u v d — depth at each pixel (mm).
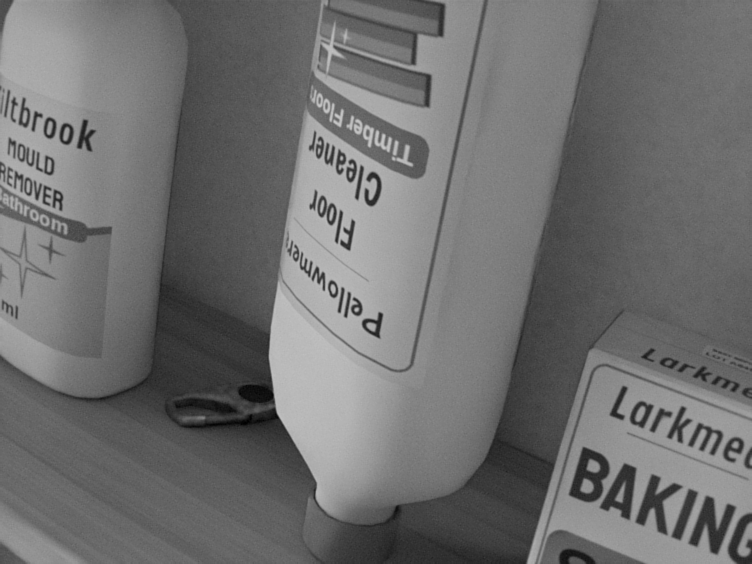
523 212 334
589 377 347
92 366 477
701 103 430
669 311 459
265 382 513
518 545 442
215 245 584
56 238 457
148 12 436
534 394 503
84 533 402
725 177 432
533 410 505
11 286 481
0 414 463
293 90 535
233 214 573
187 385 514
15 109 454
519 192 330
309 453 388
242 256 576
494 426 370
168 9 447
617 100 449
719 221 438
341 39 347
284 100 539
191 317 577
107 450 454
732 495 333
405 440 354
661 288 458
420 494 370
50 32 433
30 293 474
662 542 349
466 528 448
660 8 430
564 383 493
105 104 432
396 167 329
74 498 420
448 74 312
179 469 452
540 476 493
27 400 477
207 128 569
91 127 435
